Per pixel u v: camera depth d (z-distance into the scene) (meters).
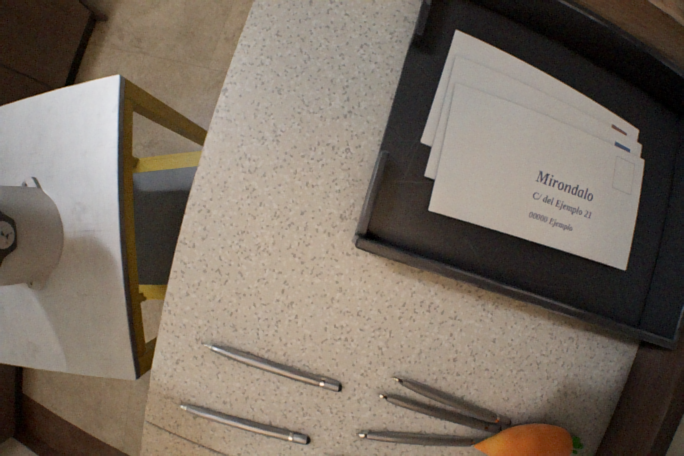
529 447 0.256
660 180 0.280
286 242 0.295
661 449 0.235
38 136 0.470
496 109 0.276
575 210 0.277
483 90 0.278
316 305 0.296
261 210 0.294
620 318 0.285
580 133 0.275
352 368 0.297
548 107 0.277
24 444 1.173
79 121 0.468
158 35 1.183
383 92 0.289
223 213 0.295
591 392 0.294
